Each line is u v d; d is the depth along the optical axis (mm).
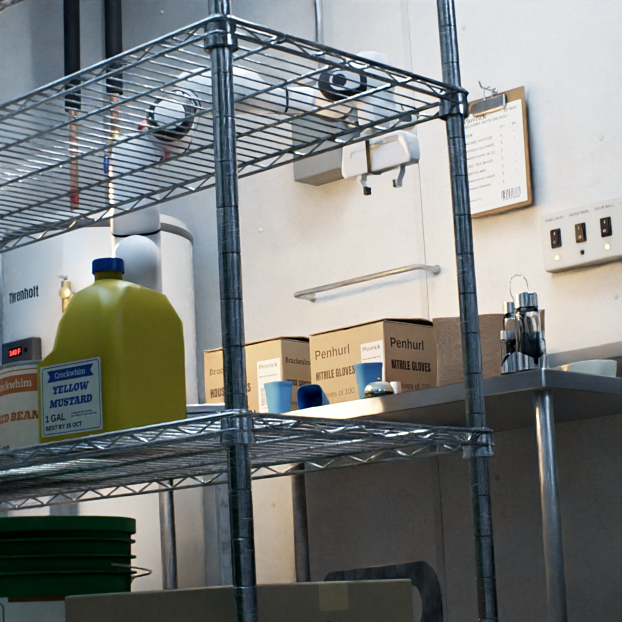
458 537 4347
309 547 4709
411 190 4578
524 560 4194
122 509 4499
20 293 4678
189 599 1893
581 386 3527
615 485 4030
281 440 2012
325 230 4787
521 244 4301
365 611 1957
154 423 2080
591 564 4053
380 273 4508
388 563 4503
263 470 4865
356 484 4611
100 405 2040
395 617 1992
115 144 2288
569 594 4089
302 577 4586
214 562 4969
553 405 3762
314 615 1897
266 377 4271
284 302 4873
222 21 1834
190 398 4732
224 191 1804
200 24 1847
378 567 2396
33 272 4654
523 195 4261
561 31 4275
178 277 4755
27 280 4664
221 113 1820
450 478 4386
